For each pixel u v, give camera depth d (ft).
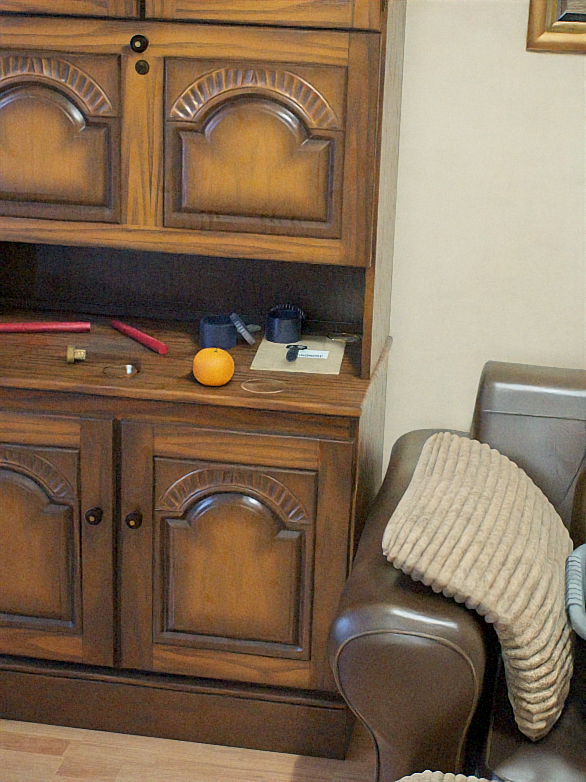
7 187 9.735
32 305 11.087
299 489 9.541
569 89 10.132
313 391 9.555
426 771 7.687
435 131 10.362
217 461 9.607
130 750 10.083
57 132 9.572
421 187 10.490
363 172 9.345
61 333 10.555
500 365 10.385
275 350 10.291
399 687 8.139
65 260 10.985
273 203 9.473
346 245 9.498
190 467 9.622
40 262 11.022
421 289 10.701
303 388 9.604
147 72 9.384
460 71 10.217
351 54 9.147
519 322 10.652
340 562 9.665
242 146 9.400
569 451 10.124
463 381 10.846
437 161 10.419
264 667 9.977
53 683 10.244
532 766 8.288
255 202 9.491
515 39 10.096
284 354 10.213
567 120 10.193
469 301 10.668
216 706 10.085
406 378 10.910
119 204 9.658
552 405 10.153
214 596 9.859
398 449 10.608
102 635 10.110
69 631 10.126
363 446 9.762
